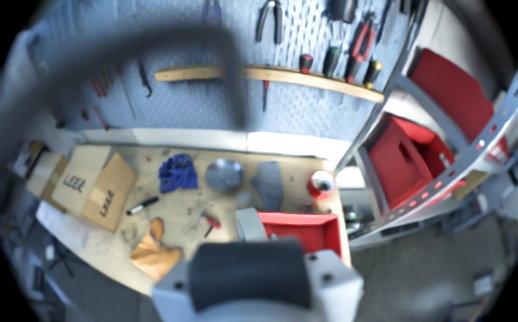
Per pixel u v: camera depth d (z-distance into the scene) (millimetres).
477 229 1014
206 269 58
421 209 459
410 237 1245
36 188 245
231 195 598
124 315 598
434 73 247
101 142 713
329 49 364
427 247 1125
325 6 266
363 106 499
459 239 1068
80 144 678
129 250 400
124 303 676
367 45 309
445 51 237
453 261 881
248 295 51
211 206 562
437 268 907
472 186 356
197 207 553
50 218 327
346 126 586
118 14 223
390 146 488
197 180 625
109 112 525
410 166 383
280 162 718
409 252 1130
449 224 1104
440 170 457
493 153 151
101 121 523
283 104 530
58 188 288
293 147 723
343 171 862
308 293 50
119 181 473
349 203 942
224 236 497
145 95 485
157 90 474
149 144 730
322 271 69
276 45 372
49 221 314
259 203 587
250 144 718
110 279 771
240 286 53
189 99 533
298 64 413
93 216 323
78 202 288
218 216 541
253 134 669
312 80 404
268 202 577
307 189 635
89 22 193
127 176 517
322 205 597
